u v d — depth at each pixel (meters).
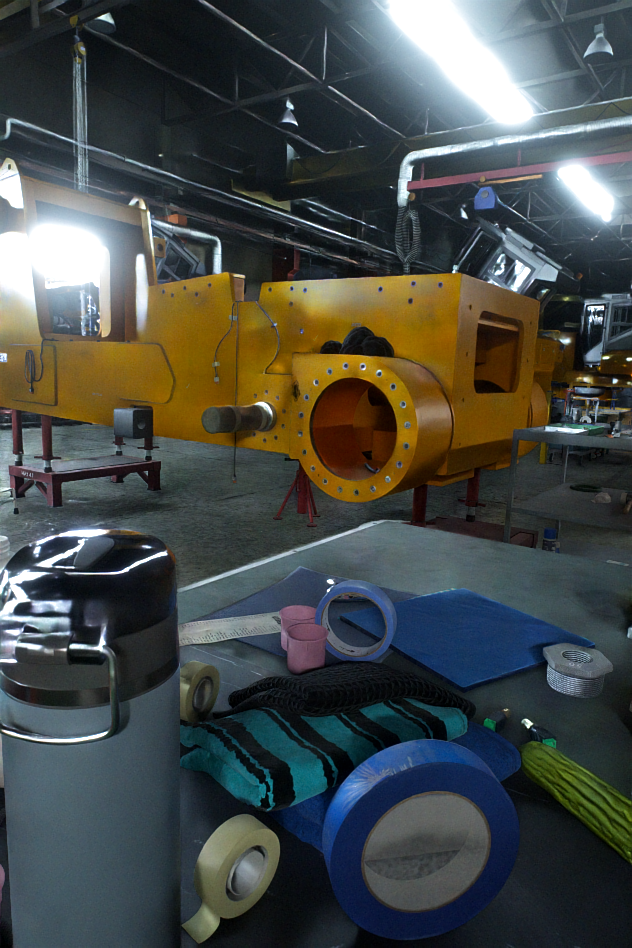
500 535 3.771
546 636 0.853
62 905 0.282
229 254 23.613
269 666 0.749
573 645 0.756
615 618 0.945
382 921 0.388
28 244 4.797
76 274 18.655
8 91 16.437
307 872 0.445
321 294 3.383
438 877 0.390
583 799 0.488
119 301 5.998
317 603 0.953
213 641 0.809
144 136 19.954
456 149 12.061
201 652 0.775
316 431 3.124
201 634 0.827
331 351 3.192
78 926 0.284
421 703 0.588
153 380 4.170
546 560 1.229
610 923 0.413
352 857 0.376
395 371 2.803
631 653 0.826
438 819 0.383
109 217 5.403
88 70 18.149
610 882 0.447
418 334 3.098
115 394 4.427
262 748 0.495
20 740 0.273
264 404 3.561
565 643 0.760
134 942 0.296
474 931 0.403
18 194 4.789
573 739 0.624
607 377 16.847
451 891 0.394
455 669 0.747
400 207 12.889
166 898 0.310
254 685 0.602
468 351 3.126
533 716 0.663
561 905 0.426
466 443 3.259
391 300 3.158
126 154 19.513
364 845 0.377
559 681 0.714
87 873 0.280
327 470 3.043
